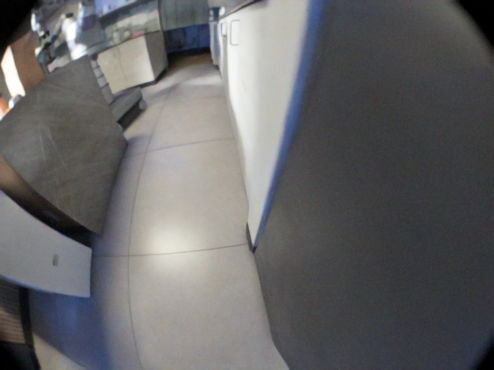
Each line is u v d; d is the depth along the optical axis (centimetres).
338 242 12.7
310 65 12.2
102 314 51.7
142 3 97.7
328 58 8.8
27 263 19.4
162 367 43.1
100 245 72.7
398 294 5.9
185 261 74.5
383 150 7.0
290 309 27.8
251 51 31.2
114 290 60.9
